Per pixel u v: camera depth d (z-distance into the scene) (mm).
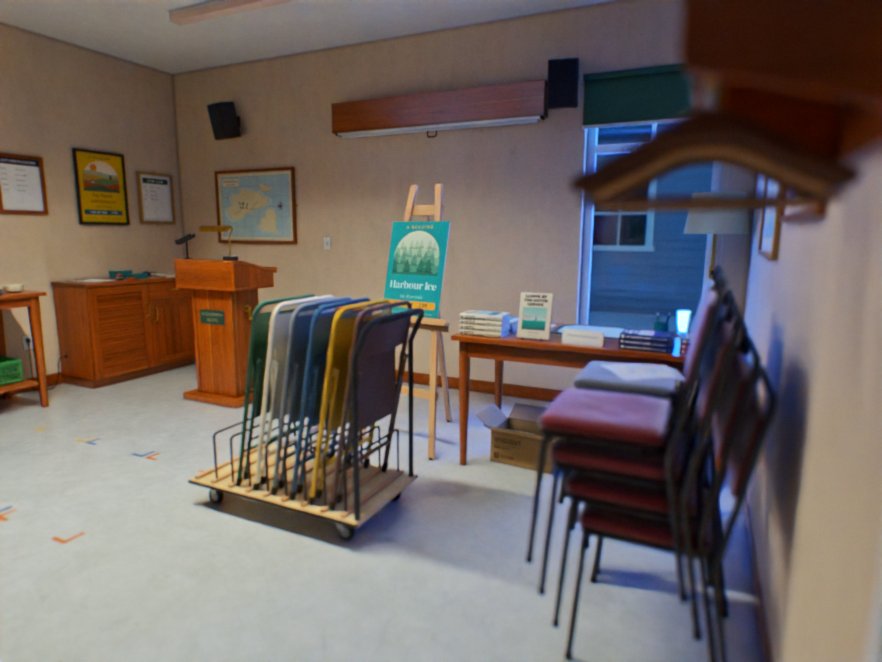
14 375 4077
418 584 2090
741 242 3674
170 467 3120
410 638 1811
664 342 2596
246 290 4275
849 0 706
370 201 4832
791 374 1662
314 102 4930
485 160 4338
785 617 1443
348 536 2374
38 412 4060
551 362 2847
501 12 3995
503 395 4552
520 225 4294
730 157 1135
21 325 4524
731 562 2242
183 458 3246
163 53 4950
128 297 4838
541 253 4256
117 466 3130
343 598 2008
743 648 1775
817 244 1433
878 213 935
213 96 5412
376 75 4633
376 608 1955
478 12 3998
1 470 3069
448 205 4526
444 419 3954
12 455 3276
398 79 4553
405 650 1759
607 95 3878
